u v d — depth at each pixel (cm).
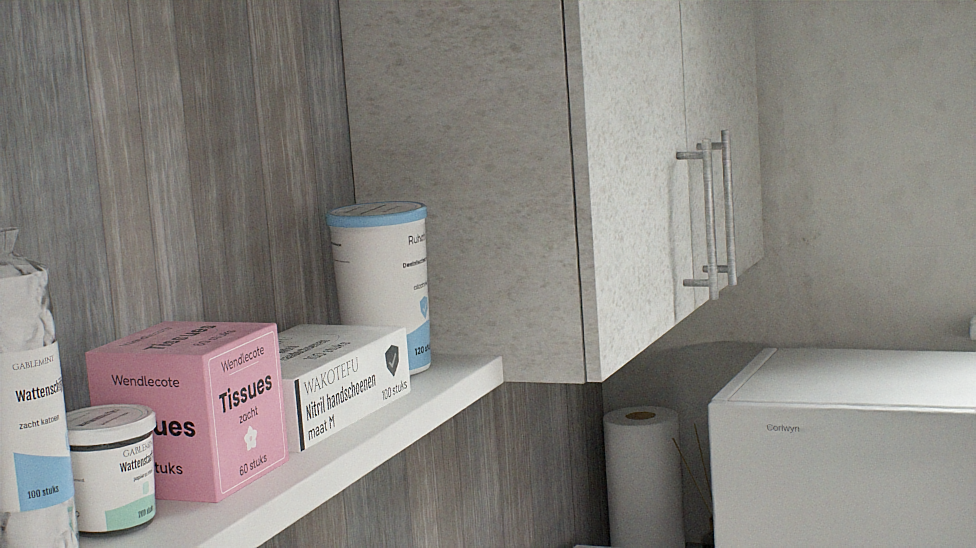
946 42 250.9
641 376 277.9
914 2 251.5
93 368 144.5
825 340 265.6
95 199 154.1
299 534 188.4
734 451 228.3
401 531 211.9
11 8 143.5
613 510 266.4
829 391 230.1
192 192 168.7
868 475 222.2
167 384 142.0
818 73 258.5
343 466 153.7
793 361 247.5
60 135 149.5
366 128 197.7
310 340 170.0
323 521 193.4
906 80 254.0
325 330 174.2
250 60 178.7
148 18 161.7
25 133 145.1
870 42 254.9
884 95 255.5
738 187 247.4
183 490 143.4
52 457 126.3
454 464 226.6
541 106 189.3
